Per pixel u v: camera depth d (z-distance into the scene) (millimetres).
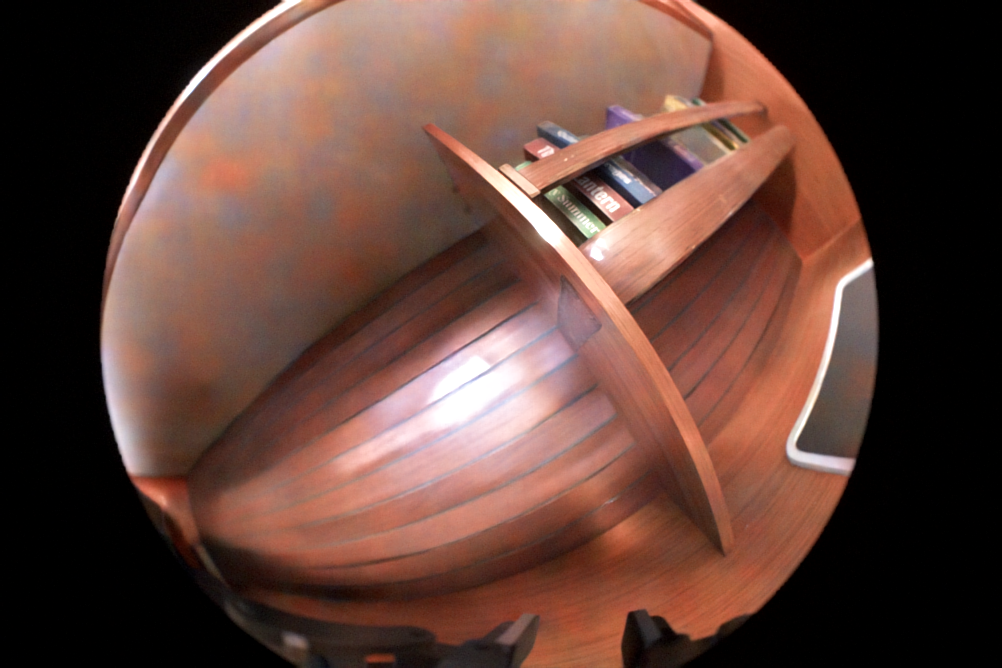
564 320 267
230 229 161
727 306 299
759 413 179
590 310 162
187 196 77
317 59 77
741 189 116
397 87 159
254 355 350
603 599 115
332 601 197
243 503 315
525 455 307
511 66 182
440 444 338
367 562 262
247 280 234
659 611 60
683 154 169
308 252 285
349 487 324
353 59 101
